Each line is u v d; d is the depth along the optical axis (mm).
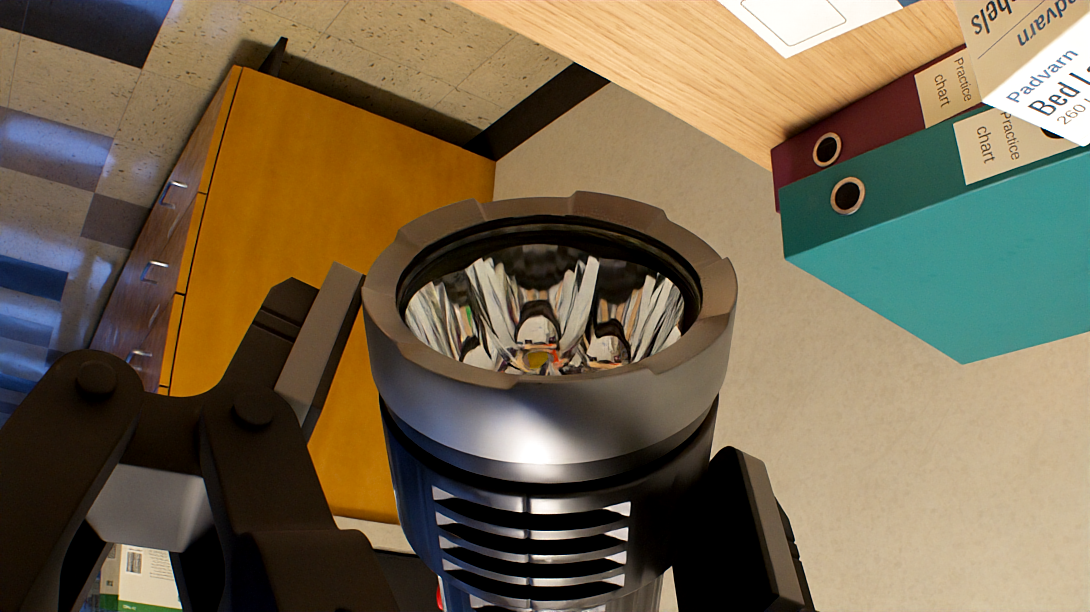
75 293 2455
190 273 1222
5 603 55
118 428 76
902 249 482
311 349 106
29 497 64
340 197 1439
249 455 85
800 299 1042
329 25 1391
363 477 1369
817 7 415
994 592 776
